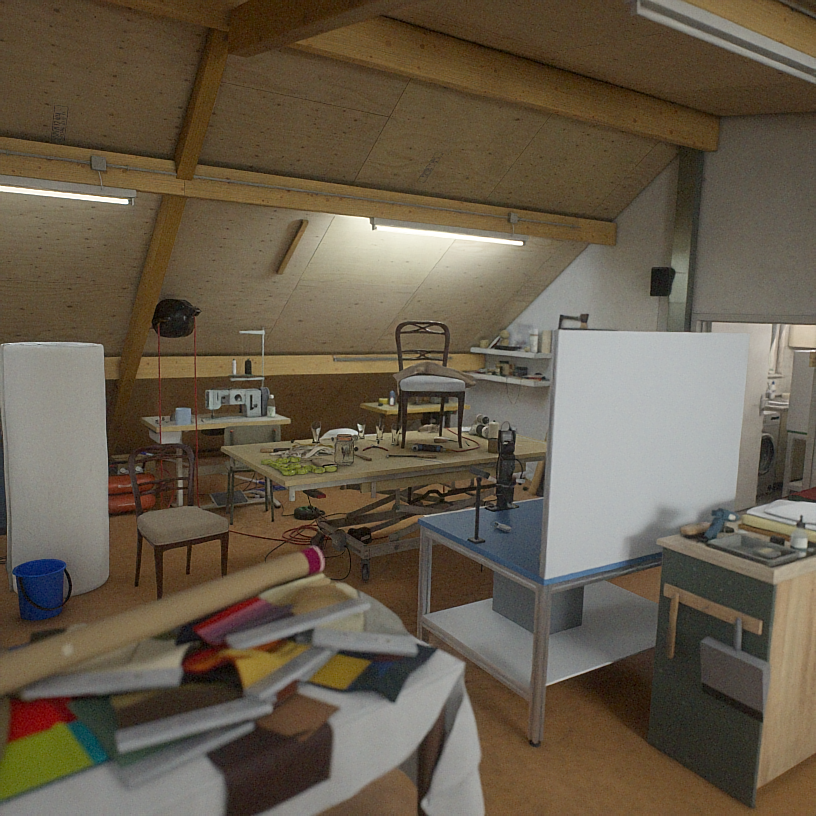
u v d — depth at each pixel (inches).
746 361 129.88
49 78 144.17
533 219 235.02
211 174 175.18
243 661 70.37
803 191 201.52
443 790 82.19
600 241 253.79
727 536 107.90
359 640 80.94
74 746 63.74
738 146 217.25
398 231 208.24
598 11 133.20
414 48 158.72
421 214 210.52
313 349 275.28
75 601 163.30
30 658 69.00
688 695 108.42
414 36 158.34
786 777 107.69
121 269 201.28
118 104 154.29
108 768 61.91
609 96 194.07
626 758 111.16
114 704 66.27
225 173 177.05
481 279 267.35
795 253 204.19
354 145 186.45
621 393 112.71
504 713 122.69
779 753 103.05
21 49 137.19
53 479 160.72
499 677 119.99
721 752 104.10
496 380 302.08
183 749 63.56
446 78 164.35
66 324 215.51
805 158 200.64
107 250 192.84
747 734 100.50
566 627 135.17
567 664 121.85
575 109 187.75
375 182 201.62
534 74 178.62
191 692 68.17
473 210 220.93
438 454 186.52
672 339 117.81
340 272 235.33
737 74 167.30
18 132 152.86
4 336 211.57
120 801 57.85
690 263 230.06
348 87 169.18
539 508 148.74
